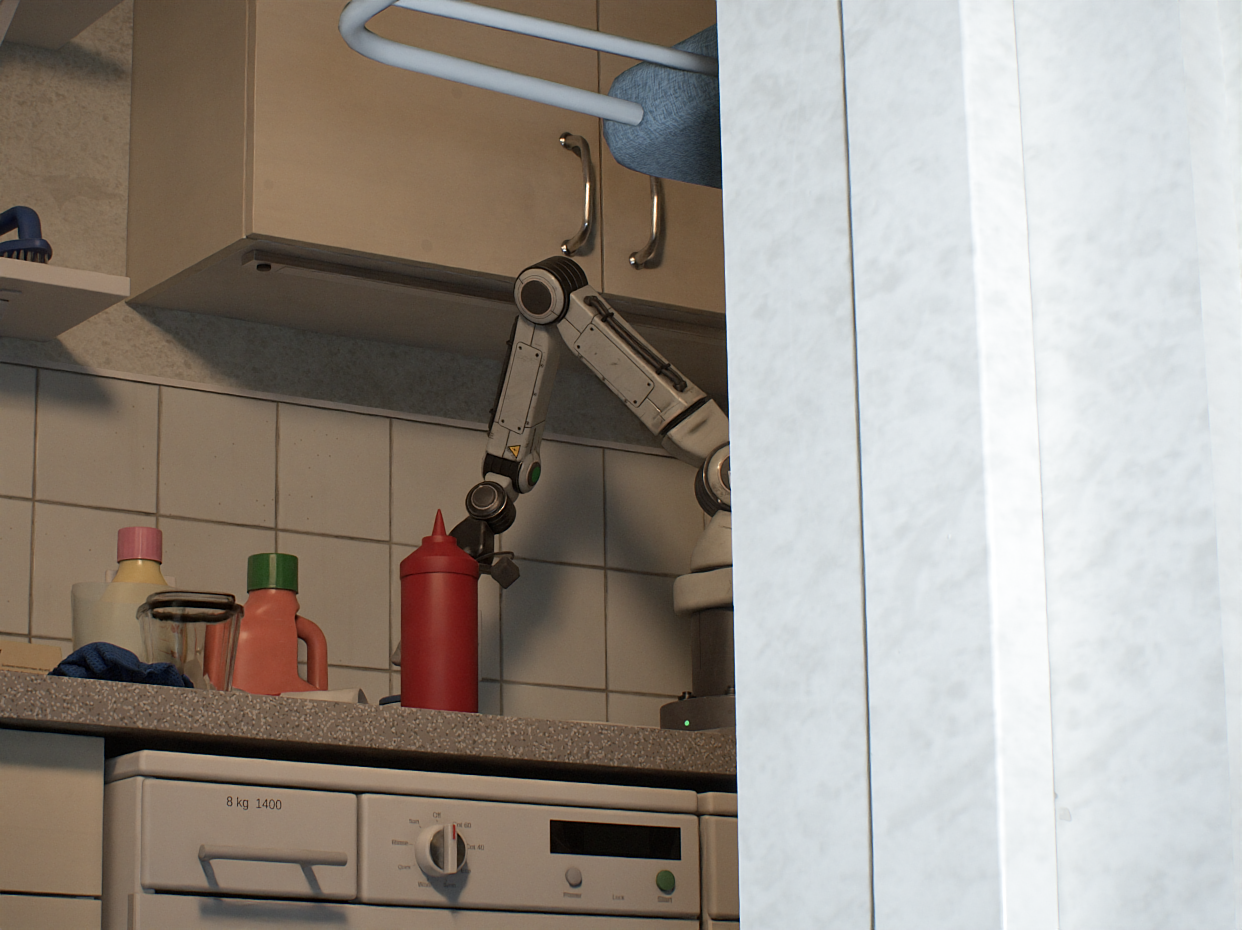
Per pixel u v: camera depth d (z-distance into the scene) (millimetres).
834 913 509
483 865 2773
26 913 2596
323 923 2679
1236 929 429
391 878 2721
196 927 2615
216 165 3326
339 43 3343
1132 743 453
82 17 3408
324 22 3339
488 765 2889
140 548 3304
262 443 3539
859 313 506
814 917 513
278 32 3305
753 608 540
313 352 3606
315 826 2693
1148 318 463
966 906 463
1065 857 462
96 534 3402
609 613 3739
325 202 3288
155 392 3481
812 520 529
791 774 524
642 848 2866
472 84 965
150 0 3540
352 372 3628
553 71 3488
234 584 3479
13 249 3233
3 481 3357
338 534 3565
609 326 3298
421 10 906
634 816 2871
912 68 502
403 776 2753
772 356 545
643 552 3786
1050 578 474
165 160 3443
